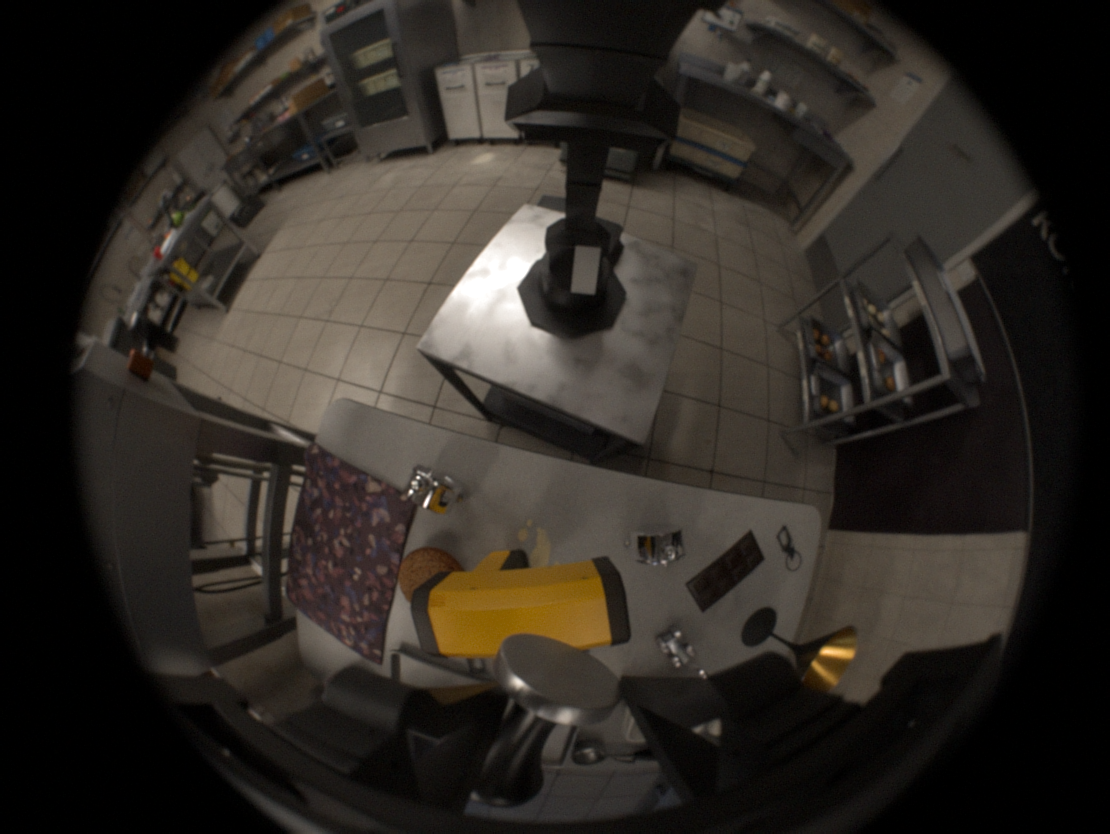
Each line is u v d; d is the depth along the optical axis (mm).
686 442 1147
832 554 1006
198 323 1032
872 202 812
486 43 877
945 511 431
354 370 1099
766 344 1320
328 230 1321
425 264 1267
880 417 908
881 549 714
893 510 714
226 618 171
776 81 777
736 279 1413
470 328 506
